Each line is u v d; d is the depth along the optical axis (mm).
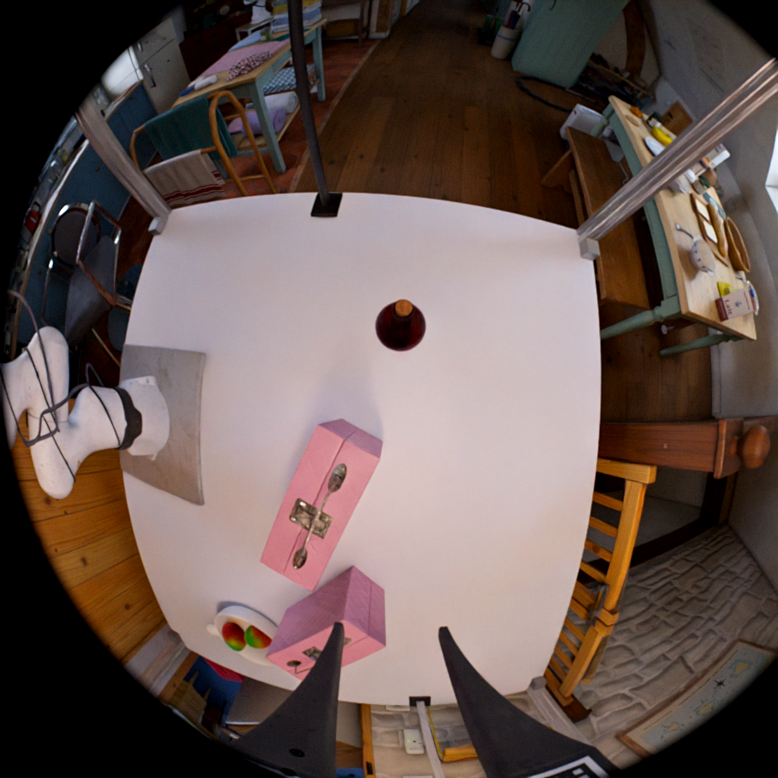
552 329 618
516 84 1869
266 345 514
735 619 440
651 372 1606
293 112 1198
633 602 1061
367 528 499
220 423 474
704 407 1688
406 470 529
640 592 1142
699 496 2218
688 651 448
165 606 319
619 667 568
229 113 1369
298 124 1446
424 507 524
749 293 663
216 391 481
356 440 382
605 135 1375
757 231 1149
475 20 2179
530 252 637
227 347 497
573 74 1774
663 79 1516
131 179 281
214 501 443
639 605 1010
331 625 294
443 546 517
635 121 969
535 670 486
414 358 560
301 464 329
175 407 441
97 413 218
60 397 124
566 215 1652
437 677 448
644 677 432
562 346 617
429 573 503
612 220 558
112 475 486
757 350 1283
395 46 1758
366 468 343
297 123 1447
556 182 1608
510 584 524
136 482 390
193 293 493
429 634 475
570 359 617
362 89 1578
